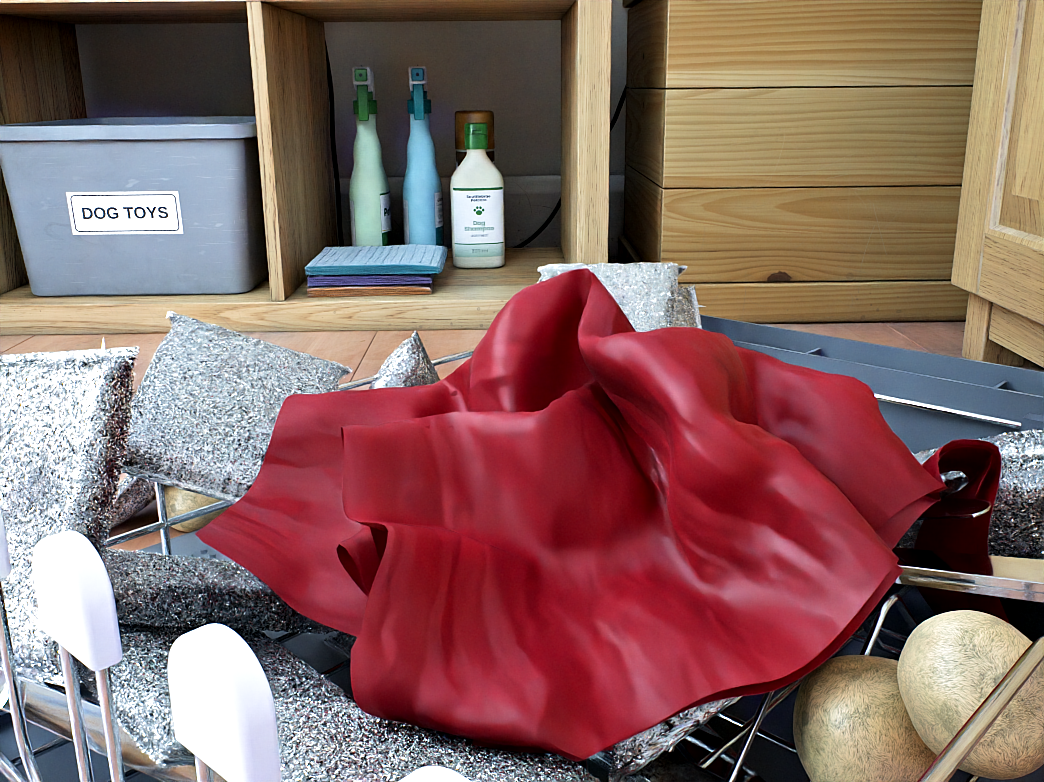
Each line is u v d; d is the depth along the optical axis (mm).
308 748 280
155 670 344
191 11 1224
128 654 352
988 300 948
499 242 1369
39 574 260
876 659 328
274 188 1142
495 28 1568
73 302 1184
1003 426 516
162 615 380
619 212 1636
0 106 1235
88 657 250
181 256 1203
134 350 370
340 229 1524
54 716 344
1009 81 908
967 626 284
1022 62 894
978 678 275
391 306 1178
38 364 395
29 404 383
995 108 927
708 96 1128
